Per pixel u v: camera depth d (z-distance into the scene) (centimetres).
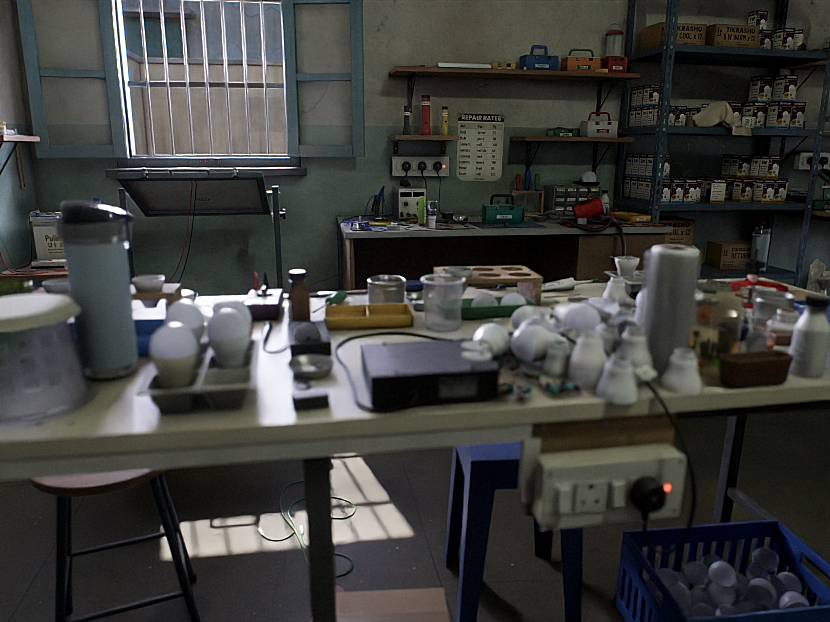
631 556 142.2
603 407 84.1
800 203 311.0
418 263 320.5
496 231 263.4
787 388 88.8
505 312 124.3
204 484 208.1
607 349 92.9
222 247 306.3
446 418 80.4
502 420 81.9
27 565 166.0
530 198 327.6
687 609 135.9
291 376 92.5
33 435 72.8
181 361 77.1
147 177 237.8
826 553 172.3
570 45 311.0
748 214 352.5
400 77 300.7
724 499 176.9
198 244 303.9
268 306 121.5
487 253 325.6
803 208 311.9
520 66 303.6
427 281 112.8
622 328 106.5
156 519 188.0
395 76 300.2
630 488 84.2
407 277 321.3
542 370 93.5
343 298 136.7
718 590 136.8
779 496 201.5
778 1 322.7
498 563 169.0
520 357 96.5
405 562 169.3
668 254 87.8
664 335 90.5
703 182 333.2
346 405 82.1
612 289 136.7
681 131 290.1
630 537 143.9
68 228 84.0
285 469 218.4
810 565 167.3
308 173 304.6
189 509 193.5
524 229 265.4
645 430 87.7
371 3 290.0
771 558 149.8
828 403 93.7
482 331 97.4
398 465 221.6
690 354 86.1
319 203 309.2
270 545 176.2
